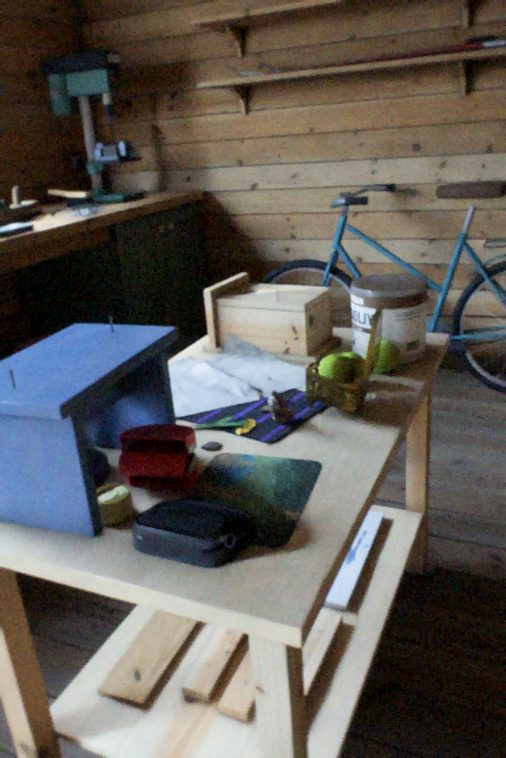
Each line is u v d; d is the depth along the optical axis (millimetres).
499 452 2328
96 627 1654
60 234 2360
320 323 1476
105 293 2859
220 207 3314
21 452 864
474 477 2185
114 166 3486
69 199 2901
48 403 781
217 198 3303
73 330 1073
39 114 3093
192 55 3089
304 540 835
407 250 3002
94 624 1664
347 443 1074
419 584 1711
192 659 1268
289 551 816
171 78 3174
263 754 844
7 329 2944
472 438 2444
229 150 3185
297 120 2994
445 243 2920
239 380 1320
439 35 2633
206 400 1280
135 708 1169
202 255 3460
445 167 2806
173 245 3150
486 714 1326
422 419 1578
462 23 2585
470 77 2642
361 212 3027
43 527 903
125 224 2777
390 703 1371
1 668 1040
